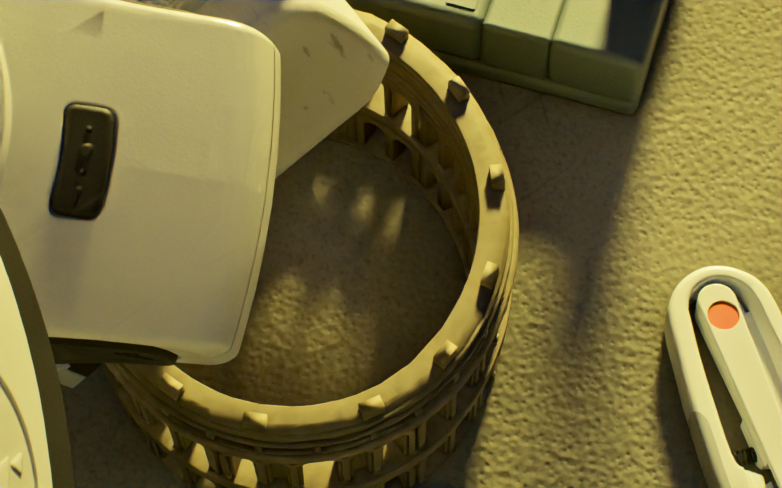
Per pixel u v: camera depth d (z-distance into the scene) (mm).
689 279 558
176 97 352
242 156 352
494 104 603
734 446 547
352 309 570
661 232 581
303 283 574
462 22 584
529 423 552
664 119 600
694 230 581
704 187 588
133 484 544
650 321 566
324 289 573
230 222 350
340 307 570
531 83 600
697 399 539
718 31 615
